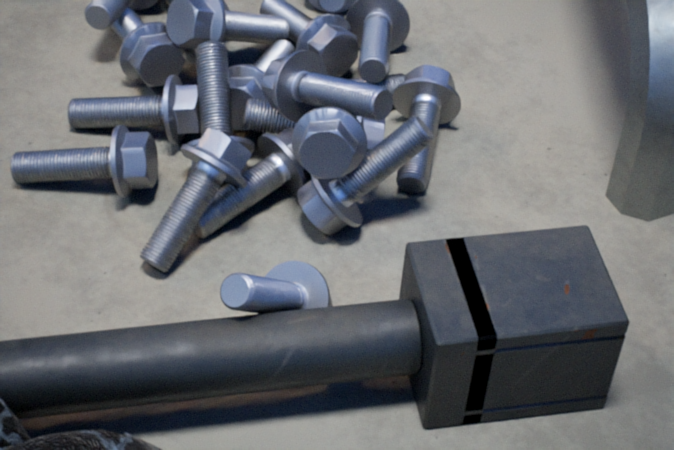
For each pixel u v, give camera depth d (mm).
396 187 564
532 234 488
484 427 486
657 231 556
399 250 541
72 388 453
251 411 485
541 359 468
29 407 453
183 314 513
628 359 510
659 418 493
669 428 490
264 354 463
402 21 611
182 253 533
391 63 617
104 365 454
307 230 545
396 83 590
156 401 464
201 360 459
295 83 540
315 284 498
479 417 484
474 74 615
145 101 565
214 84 554
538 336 460
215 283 524
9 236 534
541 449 481
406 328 471
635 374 506
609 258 544
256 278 469
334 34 589
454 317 461
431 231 549
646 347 515
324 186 530
